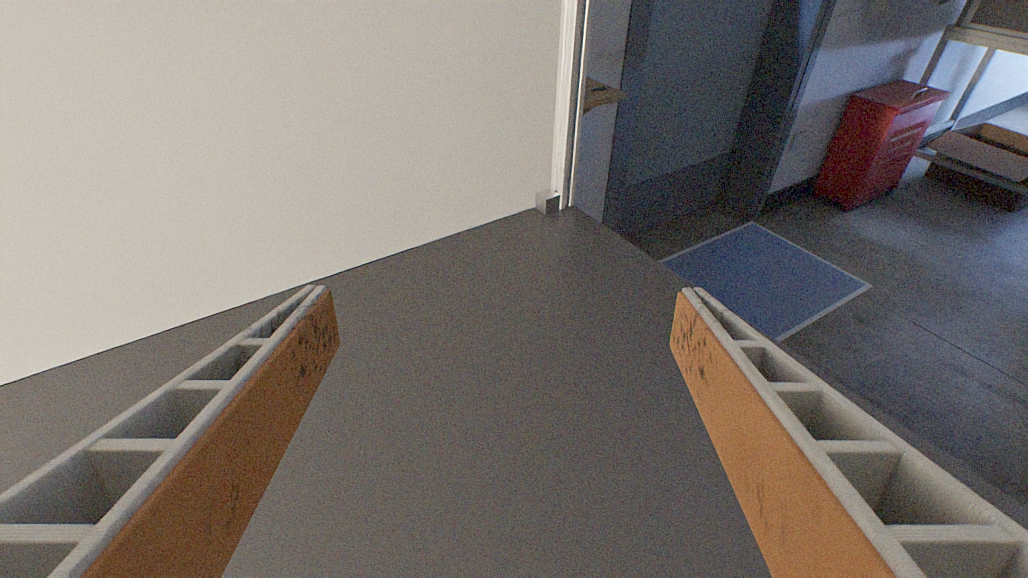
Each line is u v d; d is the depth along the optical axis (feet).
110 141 1.565
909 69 8.585
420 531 1.392
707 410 0.299
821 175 8.677
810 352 6.053
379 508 1.440
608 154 5.773
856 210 8.639
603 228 2.585
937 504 0.190
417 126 2.109
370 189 2.140
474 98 2.188
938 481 0.189
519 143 2.451
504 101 2.280
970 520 0.179
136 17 1.450
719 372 0.282
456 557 1.341
